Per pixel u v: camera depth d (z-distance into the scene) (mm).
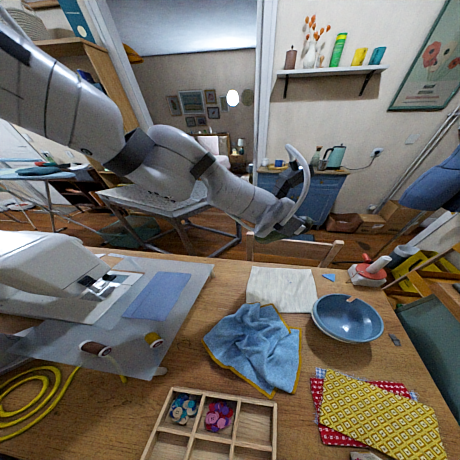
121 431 281
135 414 297
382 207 2071
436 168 784
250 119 4101
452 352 330
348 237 2046
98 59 1279
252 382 331
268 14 1089
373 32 1093
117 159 162
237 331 407
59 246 284
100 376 344
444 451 256
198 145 197
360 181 1883
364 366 354
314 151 1705
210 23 2436
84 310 393
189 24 2453
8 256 239
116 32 1298
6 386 332
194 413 290
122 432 280
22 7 1116
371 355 371
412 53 1138
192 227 2291
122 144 157
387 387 322
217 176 227
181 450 261
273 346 356
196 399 310
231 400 308
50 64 114
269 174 1645
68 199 2514
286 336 402
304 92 1366
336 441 266
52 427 285
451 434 275
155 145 184
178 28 2547
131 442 271
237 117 4106
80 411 301
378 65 1122
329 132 1559
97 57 1270
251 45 3091
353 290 519
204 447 263
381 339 399
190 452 248
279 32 1145
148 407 305
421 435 269
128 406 306
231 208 265
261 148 1745
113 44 1297
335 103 1393
